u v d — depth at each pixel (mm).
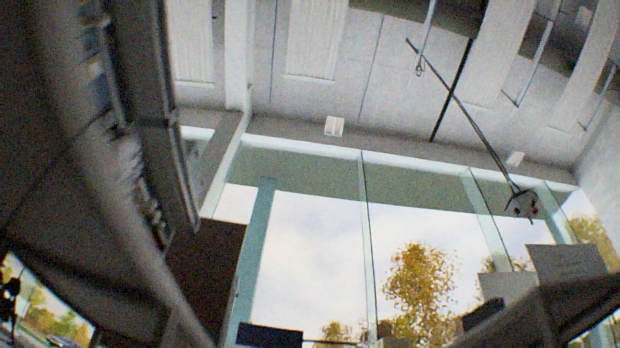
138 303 712
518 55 5171
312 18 4745
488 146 2738
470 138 7232
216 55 6203
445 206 8143
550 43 5144
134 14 1023
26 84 284
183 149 1692
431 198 7944
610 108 5690
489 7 4206
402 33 5622
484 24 4440
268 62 6286
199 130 6670
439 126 7078
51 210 496
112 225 429
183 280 2183
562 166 7562
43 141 357
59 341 12531
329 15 4668
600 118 6152
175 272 2223
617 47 4556
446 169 6988
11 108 312
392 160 6916
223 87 6753
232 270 2341
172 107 1470
